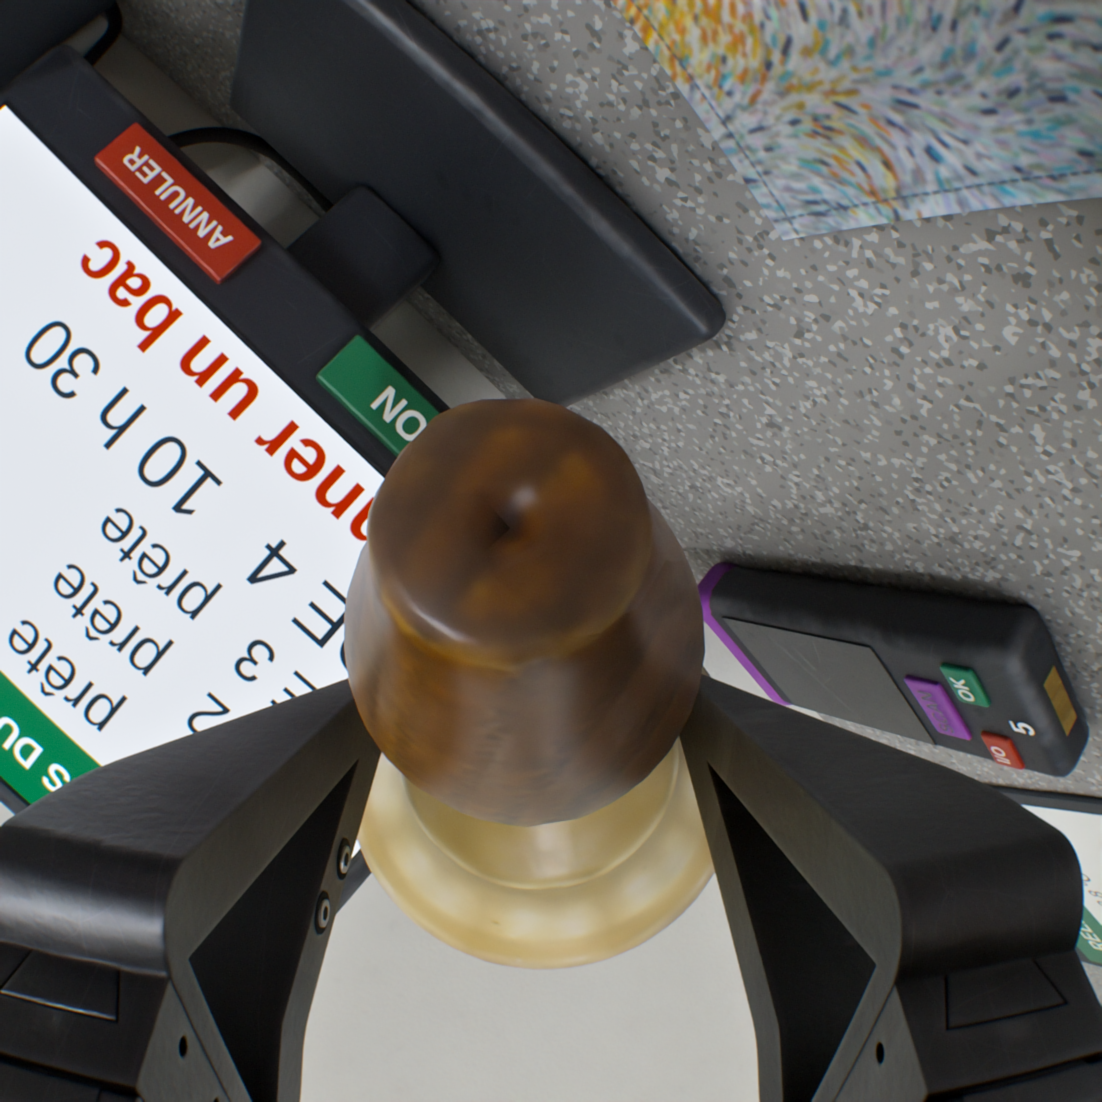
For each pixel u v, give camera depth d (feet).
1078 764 1.012
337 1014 1.219
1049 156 0.456
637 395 1.081
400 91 0.778
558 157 0.755
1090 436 0.622
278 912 0.349
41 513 0.751
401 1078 1.244
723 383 0.938
